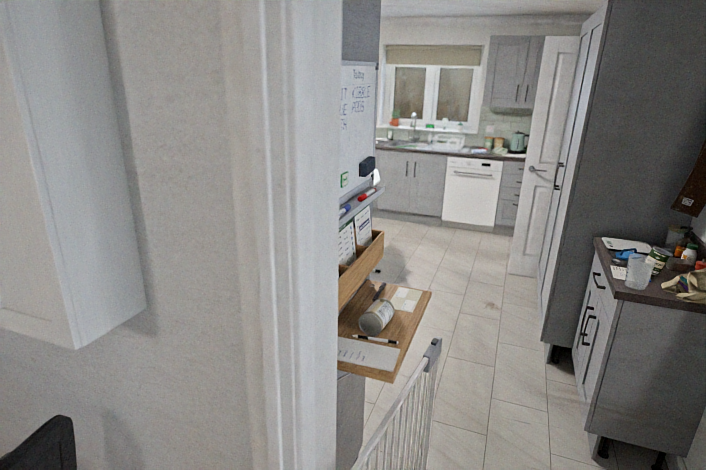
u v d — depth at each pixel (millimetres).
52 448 1248
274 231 815
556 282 2670
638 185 2354
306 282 868
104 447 1545
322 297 1013
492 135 5282
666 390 1927
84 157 985
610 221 2458
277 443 980
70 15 909
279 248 823
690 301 1771
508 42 4640
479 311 3465
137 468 1514
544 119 3591
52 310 1017
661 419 1976
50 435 1220
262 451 1025
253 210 816
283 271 837
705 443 1849
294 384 928
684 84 2149
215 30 891
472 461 2130
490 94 4860
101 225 1052
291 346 890
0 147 912
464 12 4597
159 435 1406
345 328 1373
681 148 2235
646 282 1942
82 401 1500
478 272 4138
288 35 692
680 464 2013
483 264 4313
